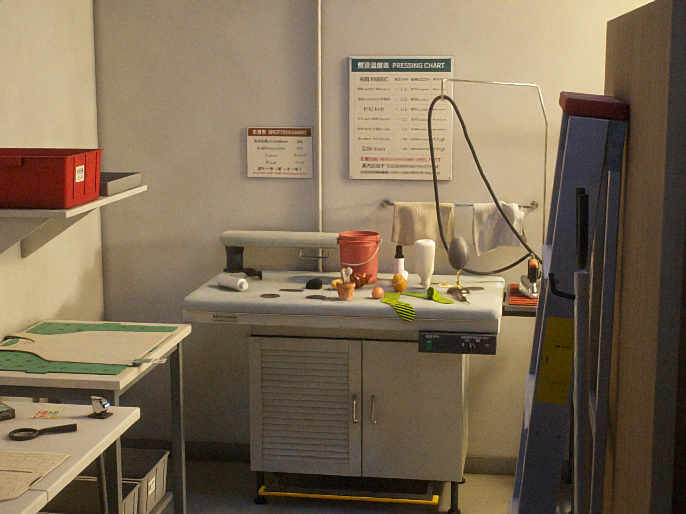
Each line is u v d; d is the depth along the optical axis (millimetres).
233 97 5110
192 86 5130
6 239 3875
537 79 4898
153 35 5119
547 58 4877
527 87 4910
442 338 4403
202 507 4835
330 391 4713
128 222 5281
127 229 5287
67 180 3748
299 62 5040
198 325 5312
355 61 4994
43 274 4686
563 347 2130
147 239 5280
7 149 4080
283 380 4739
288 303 4499
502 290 4743
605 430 2176
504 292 4824
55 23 4741
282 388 4743
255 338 4718
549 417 2156
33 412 3637
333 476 5189
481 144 4979
